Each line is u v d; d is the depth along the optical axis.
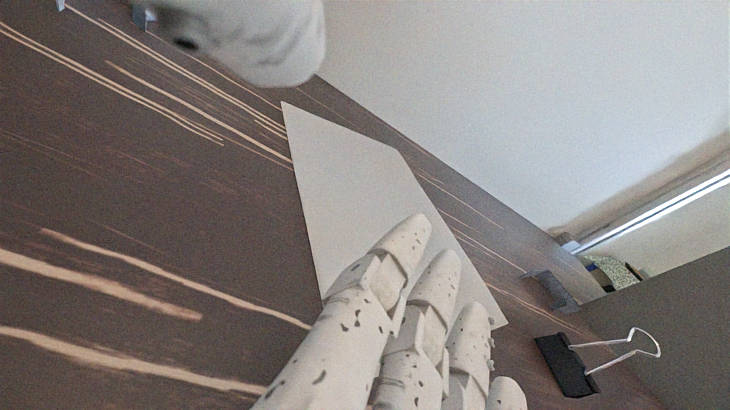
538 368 0.231
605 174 0.567
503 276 0.327
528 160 0.558
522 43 0.422
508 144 0.537
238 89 0.269
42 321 0.085
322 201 0.214
